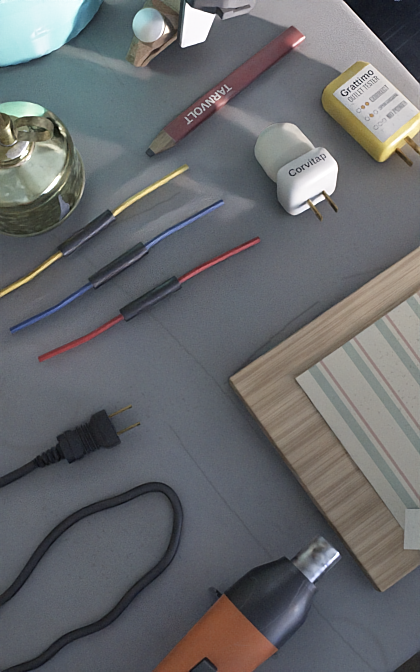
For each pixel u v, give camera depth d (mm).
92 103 641
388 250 619
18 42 616
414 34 1292
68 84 645
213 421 592
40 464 574
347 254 618
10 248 617
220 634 504
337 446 571
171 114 640
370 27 1293
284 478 584
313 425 574
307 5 661
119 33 654
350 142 636
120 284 612
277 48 644
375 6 1301
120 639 560
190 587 568
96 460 586
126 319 598
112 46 652
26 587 567
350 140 637
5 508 578
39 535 574
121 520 577
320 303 610
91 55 650
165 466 585
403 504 562
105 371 599
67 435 576
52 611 564
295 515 579
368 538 558
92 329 605
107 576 569
